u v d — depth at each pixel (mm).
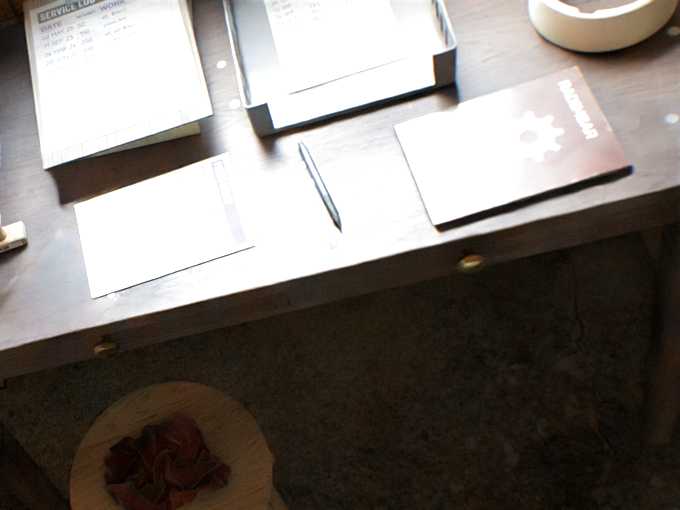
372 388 2029
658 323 1545
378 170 1345
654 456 1820
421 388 2000
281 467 2006
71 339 1377
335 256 1302
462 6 1433
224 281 1333
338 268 1294
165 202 1420
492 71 1367
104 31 1549
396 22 1449
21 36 1672
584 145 1264
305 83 1442
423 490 1905
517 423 1915
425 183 1303
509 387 1951
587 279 2009
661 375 1627
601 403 1889
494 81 1358
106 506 1578
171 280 1358
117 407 1653
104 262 1402
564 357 1948
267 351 2135
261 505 1507
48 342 1379
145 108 1451
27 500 1831
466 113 1335
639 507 1788
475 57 1386
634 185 1230
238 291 1320
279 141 1415
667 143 1244
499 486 1870
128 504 1504
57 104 1506
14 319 1404
